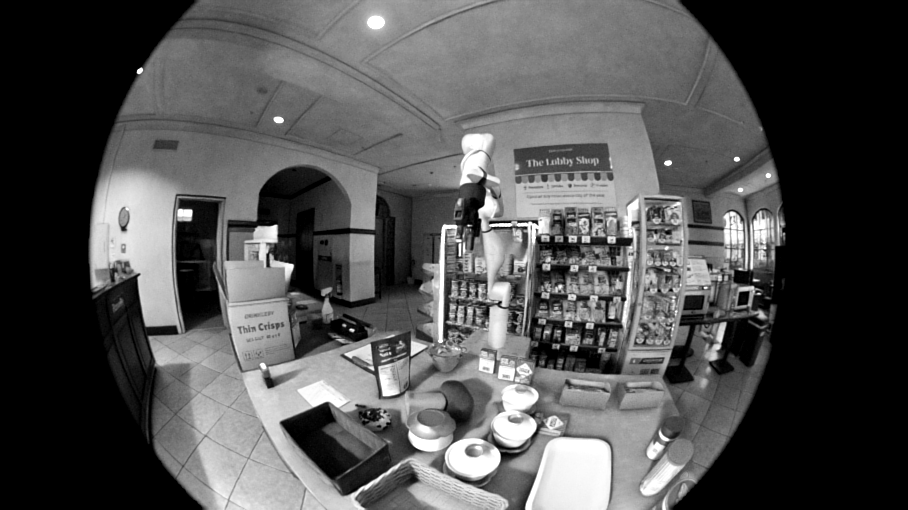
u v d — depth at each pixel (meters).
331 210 4.862
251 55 0.805
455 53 1.500
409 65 1.680
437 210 7.563
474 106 2.435
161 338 0.990
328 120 2.598
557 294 1.855
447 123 2.922
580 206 2.097
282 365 0.591
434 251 7.019
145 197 0.847
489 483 0.236
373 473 0.251
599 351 1.573
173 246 1.438
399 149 3.871
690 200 2.973
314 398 0.464
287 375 0.541
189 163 1.513
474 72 1.770
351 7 0.812
